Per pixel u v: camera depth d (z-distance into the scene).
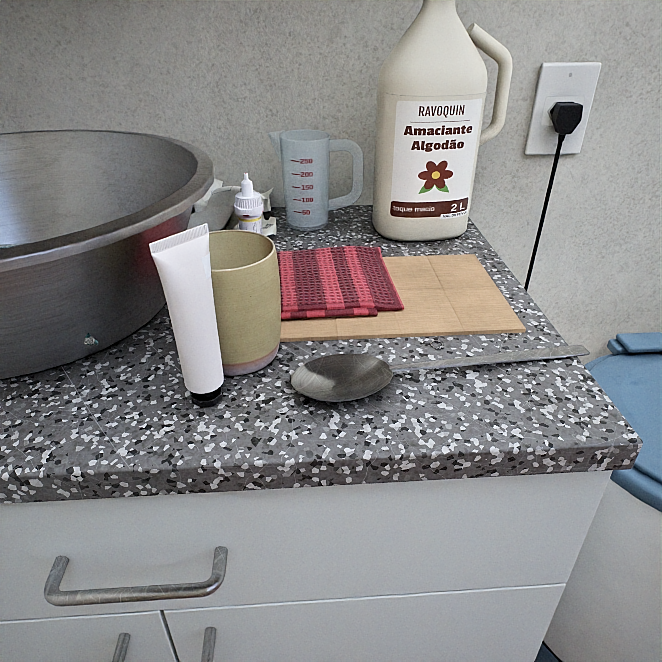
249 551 0.443
